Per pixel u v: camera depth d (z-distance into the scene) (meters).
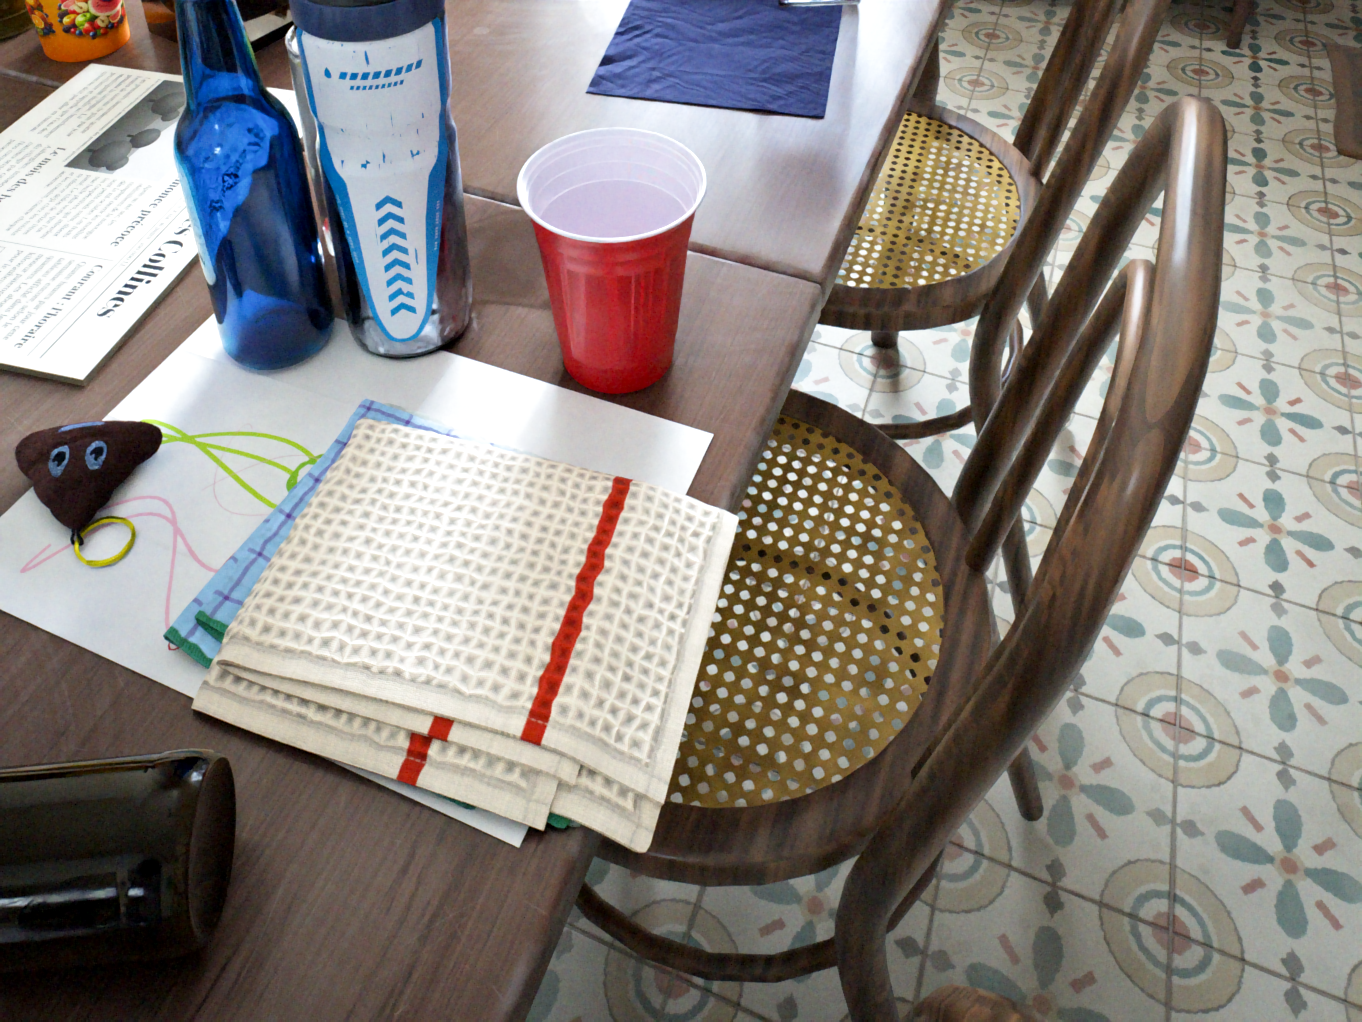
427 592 0.507
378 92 0.563
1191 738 1.226
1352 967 1.051
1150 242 1.909
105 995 0.400
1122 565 0.495
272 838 0.442
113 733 0.476
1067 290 0.826
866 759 0.762
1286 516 1.458
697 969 0.820
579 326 0.603
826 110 0.862
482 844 0.439
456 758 0.455
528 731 0.456
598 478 0.557
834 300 1.128
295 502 0.555
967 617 0.843
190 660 0.502
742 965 0.820
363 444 0.573
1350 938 1.071
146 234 0.741
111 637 0.511
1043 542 1.431
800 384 1.655
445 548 0.525
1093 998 1.034
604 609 0.500
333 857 0.436
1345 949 1.063
